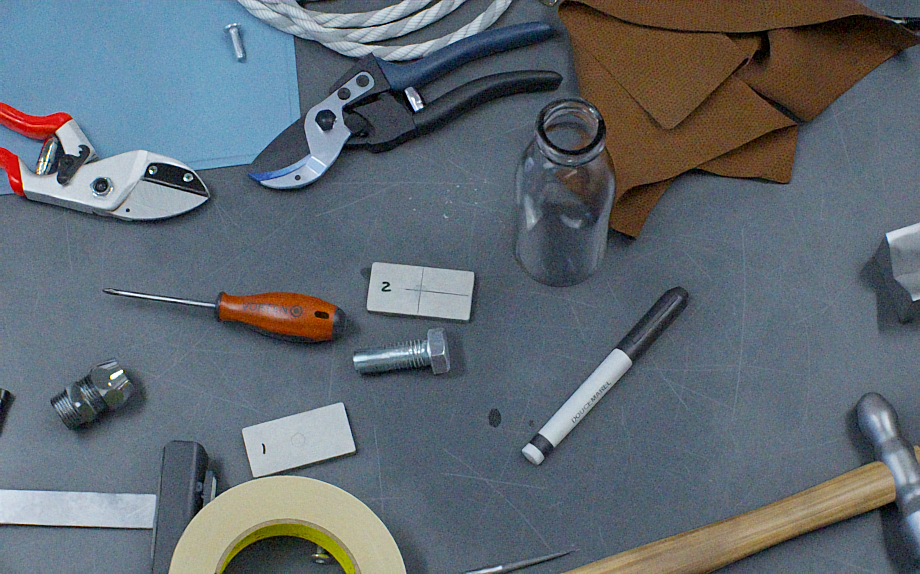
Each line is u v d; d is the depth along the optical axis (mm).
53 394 1058
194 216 1098
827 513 1005
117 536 1027
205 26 1144
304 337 1051
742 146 1108
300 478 996
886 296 1073
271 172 1095
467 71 1131
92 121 1121
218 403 1055
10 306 1079
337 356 1065
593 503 1031
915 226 1052
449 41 1129
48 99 1127
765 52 1130
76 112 1123
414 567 1019
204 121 1119
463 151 1111
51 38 1143
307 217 1097
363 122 1100
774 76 1099
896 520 1024
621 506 1030
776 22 1108
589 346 1065
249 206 1100
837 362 1059
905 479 1006
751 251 1085
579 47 1122
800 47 1110
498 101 1123
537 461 1030
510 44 1126
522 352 1064
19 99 1128
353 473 1039
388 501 1033
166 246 1091
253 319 1052
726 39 1110
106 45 1140
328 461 1042
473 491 1034
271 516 986
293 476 996
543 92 1125
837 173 1103
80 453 1045
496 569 1012
